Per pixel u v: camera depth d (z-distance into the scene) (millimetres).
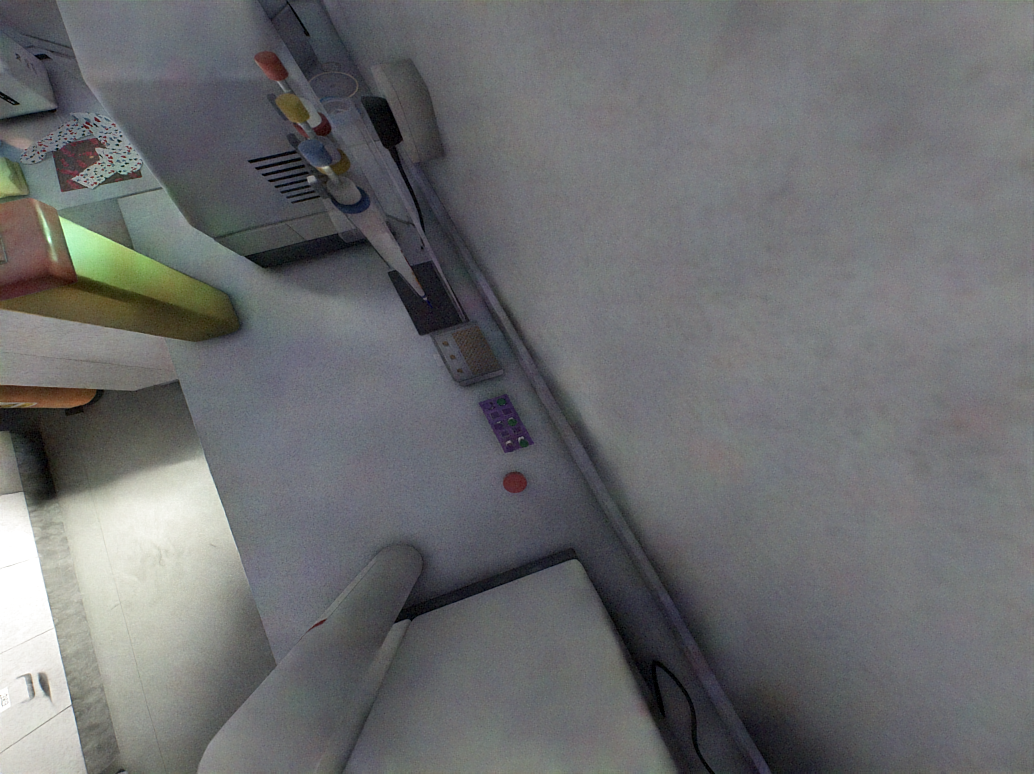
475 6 114
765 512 106
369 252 449
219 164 275
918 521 61
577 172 107
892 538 68
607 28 69
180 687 1063
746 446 98
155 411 1255
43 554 1080
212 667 1078
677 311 96
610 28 69
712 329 86
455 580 362
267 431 391
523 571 343
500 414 372
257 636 1102
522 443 327
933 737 86
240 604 1121
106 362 917
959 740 79
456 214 392
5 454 1089
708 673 299
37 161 462
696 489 147
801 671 142
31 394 1075
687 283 86
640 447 191
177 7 224
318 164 156
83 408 1216
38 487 1147
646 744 152
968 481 50
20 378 862
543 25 87
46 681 941
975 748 75
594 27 72
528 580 323
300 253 418
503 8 99
